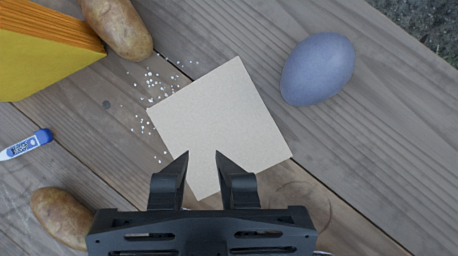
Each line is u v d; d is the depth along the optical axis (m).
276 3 0.324
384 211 0.338
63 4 0.372
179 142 0.371
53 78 0.377
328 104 0.331
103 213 0.210
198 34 0.346
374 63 0.315
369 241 0.347
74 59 0.346
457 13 0.937
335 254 0.357
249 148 0.354
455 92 0.305
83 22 0.346
